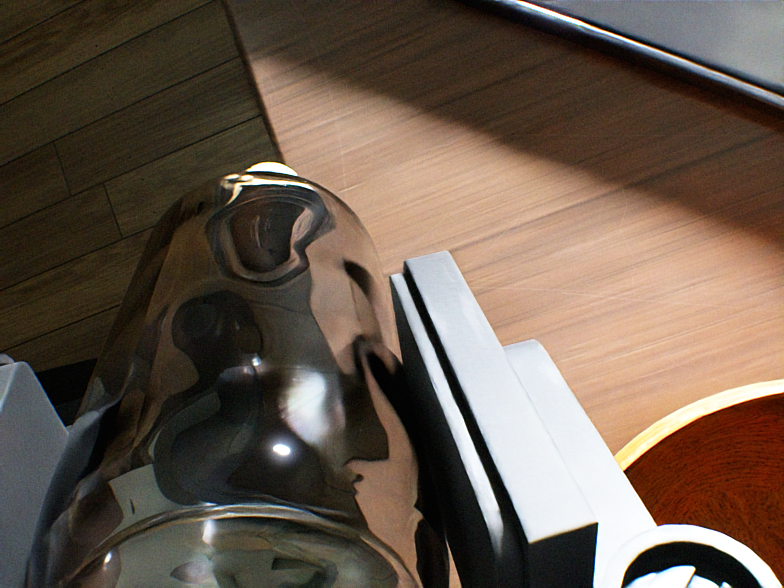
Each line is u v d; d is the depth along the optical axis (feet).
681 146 0.639
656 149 0.642
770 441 0.584
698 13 0.599
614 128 0.648
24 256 4.127
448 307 0.222
